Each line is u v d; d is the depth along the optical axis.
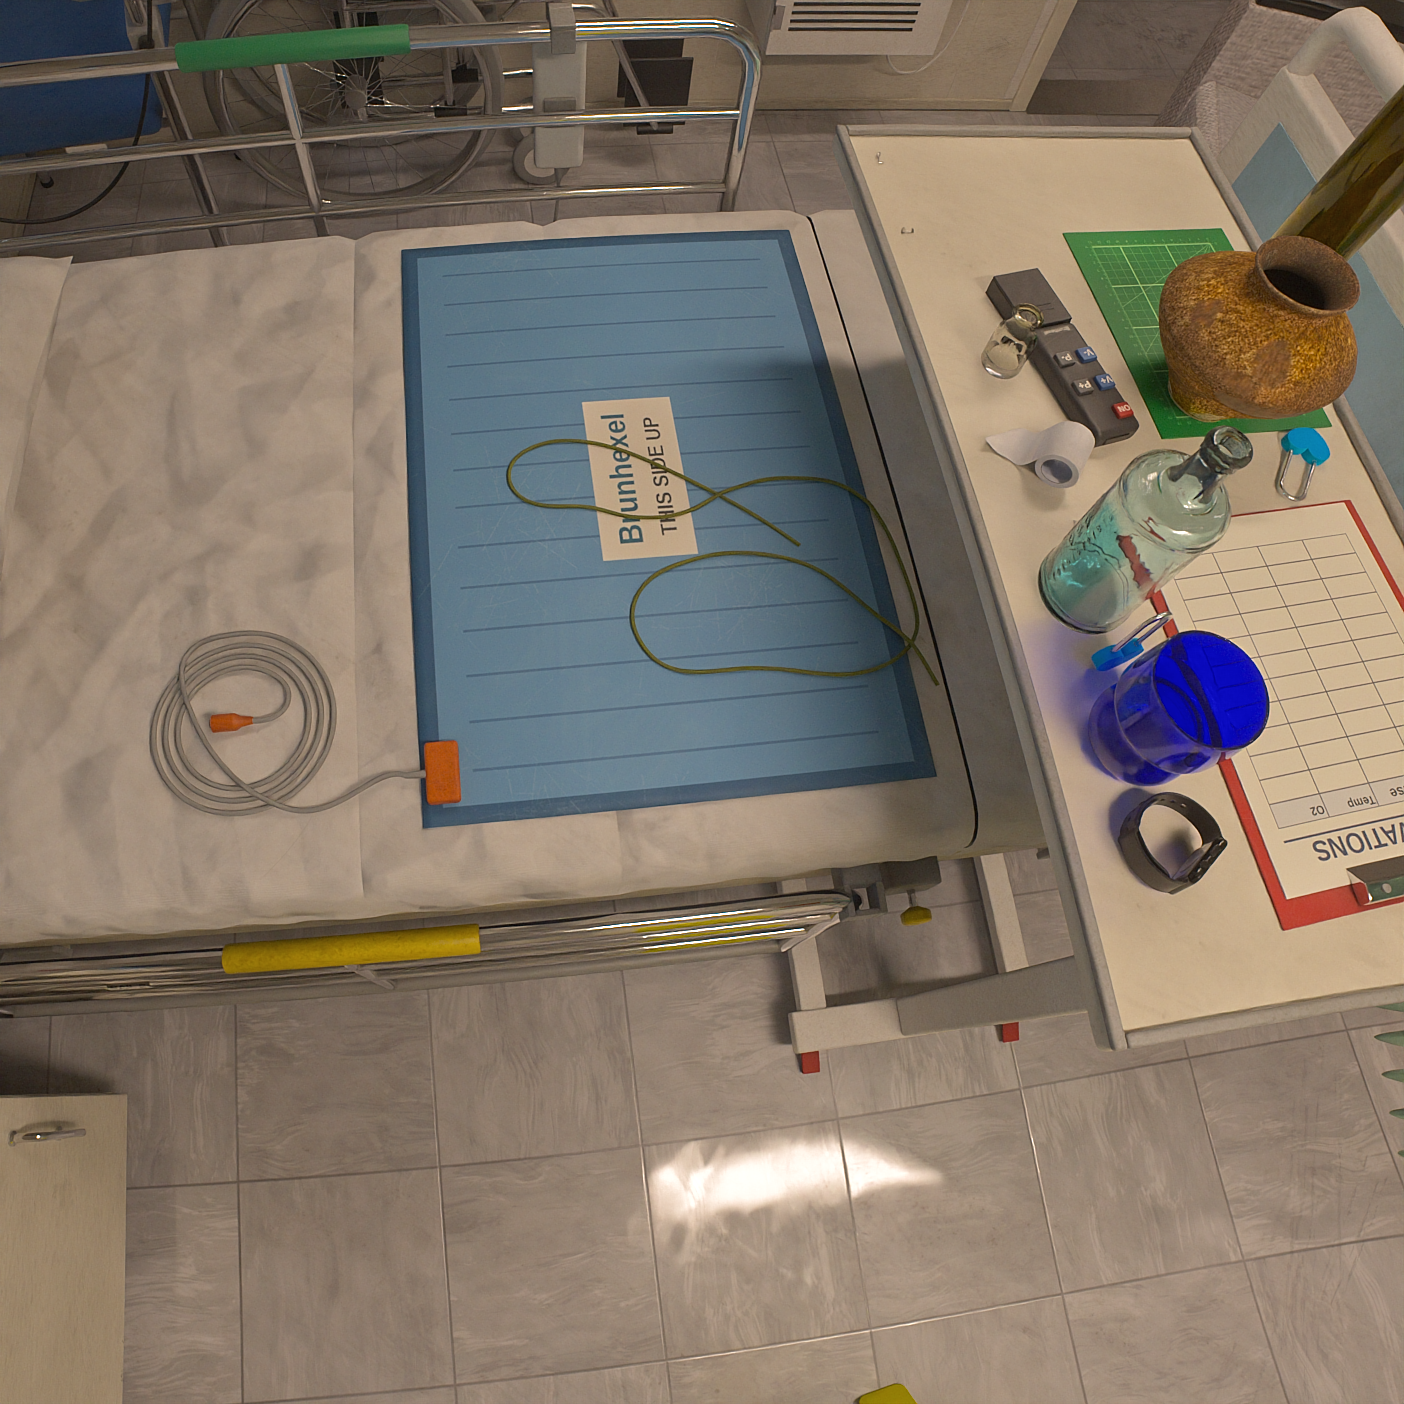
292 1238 1.334
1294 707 0.666
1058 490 0.737
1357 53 1.011
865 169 0.872
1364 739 0.658
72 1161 1.130
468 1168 1.378
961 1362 1.284
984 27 2.089
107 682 0.951
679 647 0.975
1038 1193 1.372
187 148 1.085
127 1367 1.261
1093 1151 1.395
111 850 0.887
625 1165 1.384
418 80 1.802
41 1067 1.411
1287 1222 1.356
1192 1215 1.359
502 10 1.971
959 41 2.119
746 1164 1.387
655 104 1.977
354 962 0.944
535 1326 1.298
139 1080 1.410
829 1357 1.286
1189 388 0.718
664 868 0.910
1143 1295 1.318
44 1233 1.041
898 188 0.863
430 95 2.077
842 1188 1.375
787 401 1.095
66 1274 1.076
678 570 1.008
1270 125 1.132
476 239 1.188
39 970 0.924
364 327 1.136
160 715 0.940
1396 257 0.988
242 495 1.035
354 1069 1.427
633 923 0.959
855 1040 1.371
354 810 0.918
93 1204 1.167
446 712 0.943
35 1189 1.036
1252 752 0.652
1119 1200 1.368
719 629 0.983
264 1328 1.286
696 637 0.979
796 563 1.014
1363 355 1.040
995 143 0.895
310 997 1.296
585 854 0.900
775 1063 1.443
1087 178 0.881
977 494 0.733
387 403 1.085
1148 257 0.839
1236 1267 1.332
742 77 1.082
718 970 1.495
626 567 1.008
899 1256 1.339
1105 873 0.622
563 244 1.181
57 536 1.014
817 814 0.915
